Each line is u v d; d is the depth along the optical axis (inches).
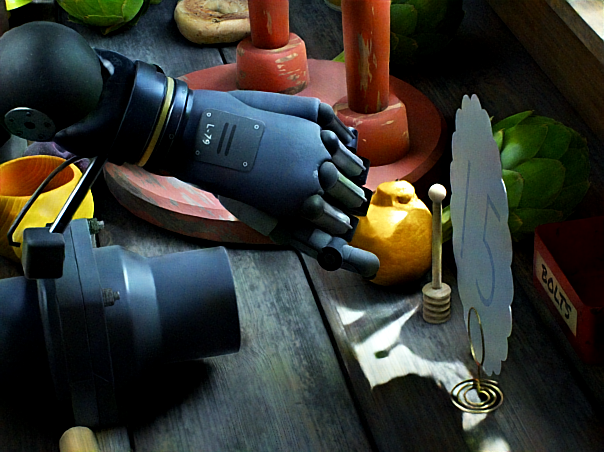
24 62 36.12
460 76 59.14
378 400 41.95
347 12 48.65
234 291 41.25
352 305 45.98
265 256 48.61
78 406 40.79
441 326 44.82
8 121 36.70
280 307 46.10
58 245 36.59
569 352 43.47
